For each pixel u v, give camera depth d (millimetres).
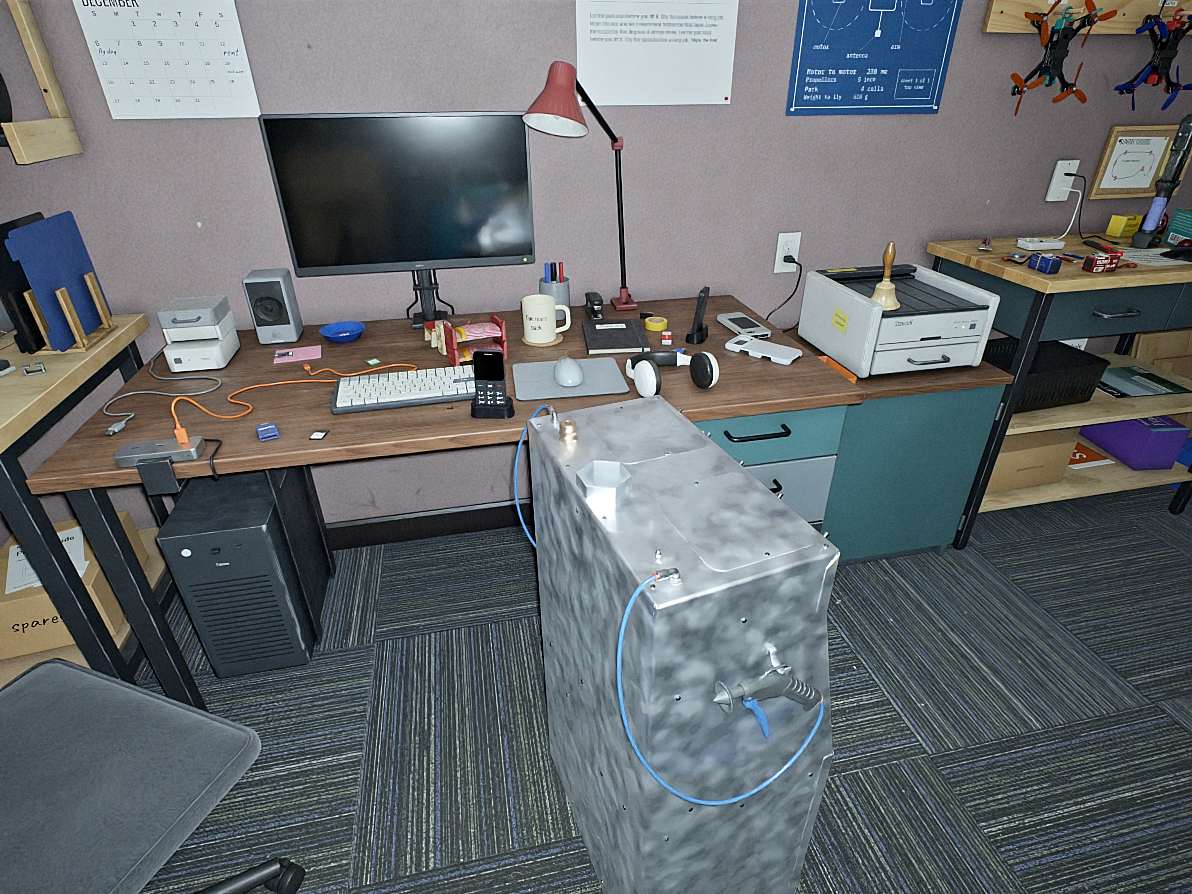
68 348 1326
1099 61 1816
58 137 1321
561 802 1318
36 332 1318
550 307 1504
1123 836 1254
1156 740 1436
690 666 713
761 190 1782
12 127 1185
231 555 1281
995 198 1953
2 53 1303
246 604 1348
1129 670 1606
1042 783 1349
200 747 921
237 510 1310
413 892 1173
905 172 1849
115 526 1154
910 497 1809
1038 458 1985
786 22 1592
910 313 1570
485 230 1476
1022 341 1689
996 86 1786
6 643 1390
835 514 1776
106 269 1528
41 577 1204
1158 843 1242
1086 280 1589
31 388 1189
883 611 1787
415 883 1186
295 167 1333
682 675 715
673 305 1808
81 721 950
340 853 1232
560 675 1149
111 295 1557
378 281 1676
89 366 1321
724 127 1680
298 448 1110
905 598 1832
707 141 1687
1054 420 1857
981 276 1802
